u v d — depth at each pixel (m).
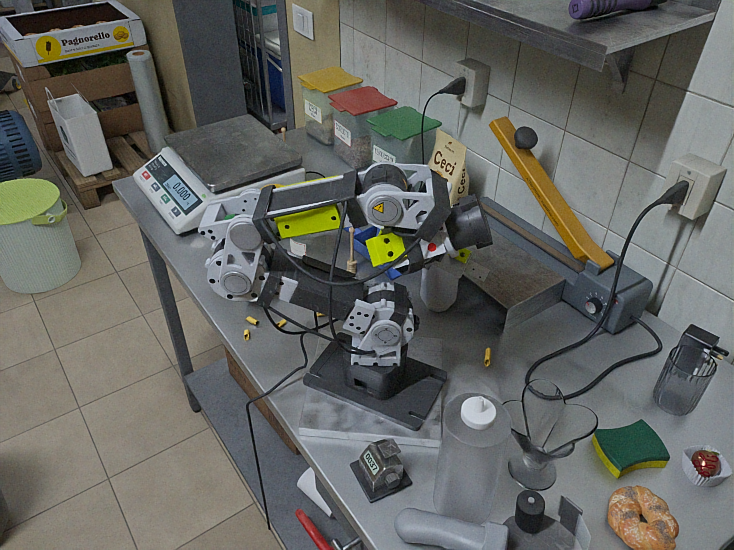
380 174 0.751
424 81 1.514
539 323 1.149
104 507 1.836
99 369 2.253
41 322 2.444
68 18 3.287
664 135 1.042
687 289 1.114
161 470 1.930
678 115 1.010
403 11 1.485
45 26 3.244
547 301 1.164
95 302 2.535
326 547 1.464
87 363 2.276
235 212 0.843
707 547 0.823
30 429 2.053
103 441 2.013
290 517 1.595
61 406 2.124
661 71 1.007
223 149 1.454
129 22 3.101
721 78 0.935
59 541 1.758
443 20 1.381
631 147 1.102
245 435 1.790
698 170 0.970
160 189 1.432
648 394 1.020
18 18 3.157
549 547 0.809
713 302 1.081
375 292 0.908
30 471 1.930
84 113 3.126
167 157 1.495
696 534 0.836
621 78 1.054
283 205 0.788
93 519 1.807
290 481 1.675
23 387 2.189
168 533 1.773
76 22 3.317
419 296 1.207
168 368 2.259
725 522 0.850
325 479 0.898
